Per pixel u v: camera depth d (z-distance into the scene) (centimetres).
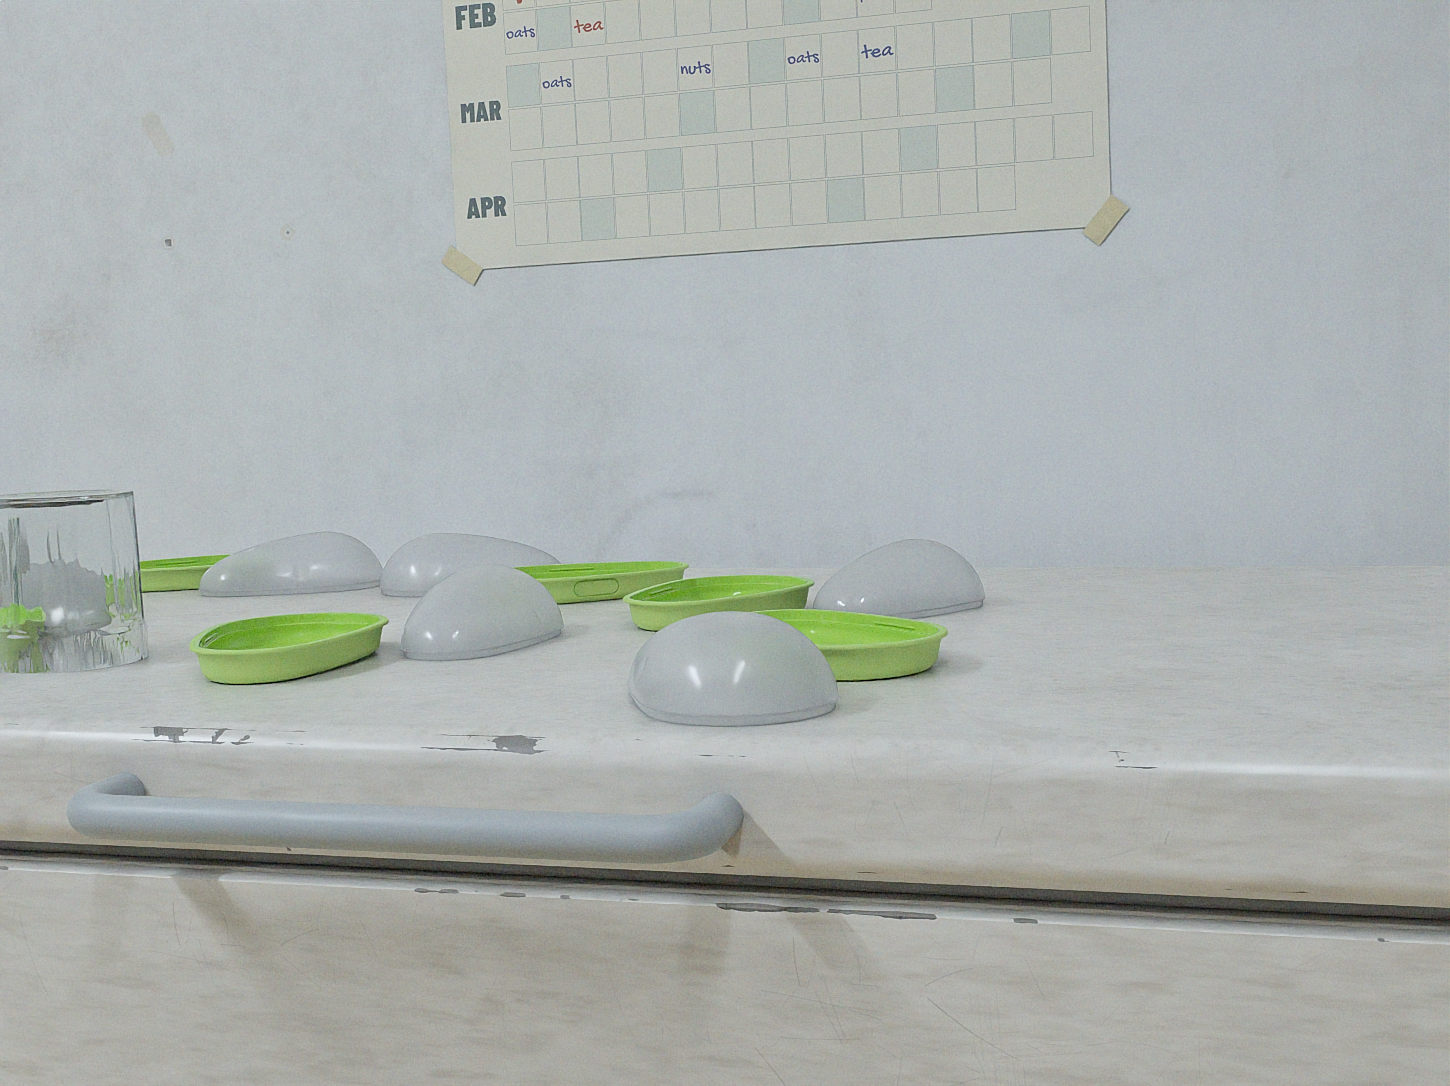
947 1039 63.9
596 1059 67.8
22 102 148.8
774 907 65.3
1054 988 62.7
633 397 136.4
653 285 135.1
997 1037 63.4
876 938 64.3
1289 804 59.4
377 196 140.7
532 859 67.7
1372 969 59.6
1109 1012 62.2
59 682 83.7
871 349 130.9
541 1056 68.5
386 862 71.3
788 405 133.0
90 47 146.5
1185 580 110.8
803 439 133.0
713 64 132.0
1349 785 59.0
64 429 150.7
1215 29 122.2
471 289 139.2
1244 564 125.0
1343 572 112.5
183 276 146.1
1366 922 60.7
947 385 129.6
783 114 130.9
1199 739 62.2
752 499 134.5
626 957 67.1
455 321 139.8
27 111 148.7
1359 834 58.9
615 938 67.1
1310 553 123.7
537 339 138.1
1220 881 60.5
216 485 147.1
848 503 132.5
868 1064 64.8
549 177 136.4
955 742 63.5
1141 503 126.6
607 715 70.5
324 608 110.6
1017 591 107.8
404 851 64.0
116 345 148.5
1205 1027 61.3
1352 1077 60.1
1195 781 60.3
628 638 92.6
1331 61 120.3
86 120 147.3
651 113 133.7
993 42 126.2
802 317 132.1
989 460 129.3
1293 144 121.5
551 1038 68.3
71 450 150.7
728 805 63.9
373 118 140.1
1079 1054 62.6
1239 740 61.8
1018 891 64.3
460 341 139.9
